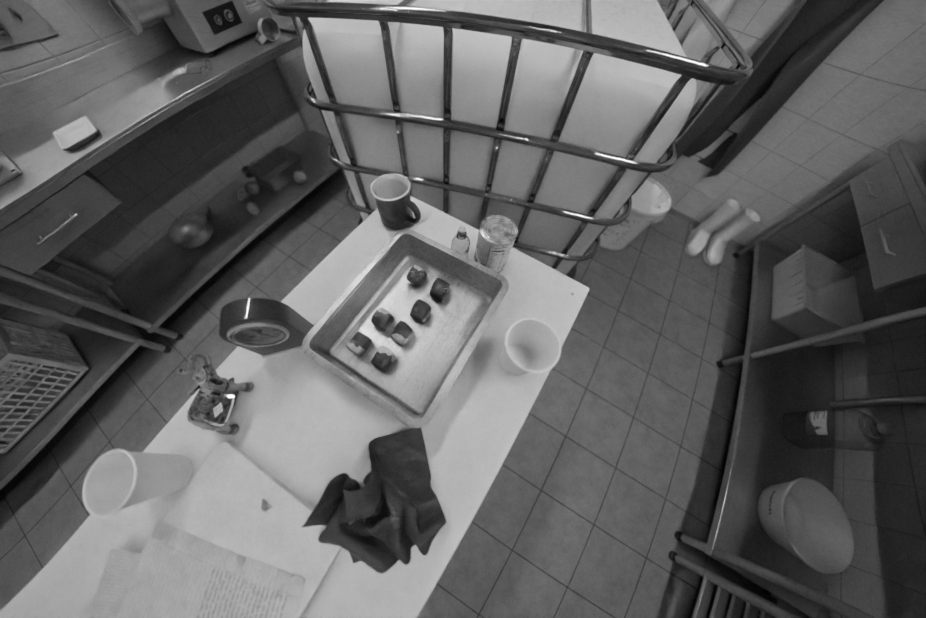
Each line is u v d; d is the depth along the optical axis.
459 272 0.516
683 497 1.140
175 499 0.368
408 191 0.508
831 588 0.829
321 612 0.322
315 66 0.644
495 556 1.049
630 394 1.336
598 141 0.631
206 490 0.364
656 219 1.393
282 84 1.574
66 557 0.323
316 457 0.403
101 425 1.191
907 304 0.766
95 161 0.752
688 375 1.382
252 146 1.641
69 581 0.312
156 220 1.393
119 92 0.892
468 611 0.968
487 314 0.439
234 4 0.935
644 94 0.525
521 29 0.455
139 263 1.369
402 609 0.328
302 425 0.421
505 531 1.088
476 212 0.979
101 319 1.223
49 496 1.042
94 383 1.089
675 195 1.801
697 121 1.379
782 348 1.080
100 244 1.213
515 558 1.047
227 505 0.357
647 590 0.993
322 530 0.351
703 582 0.857
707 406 1.314
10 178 0.671
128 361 1.335
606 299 1.564
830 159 1.155
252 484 0.371
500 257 0.491
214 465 0.378
